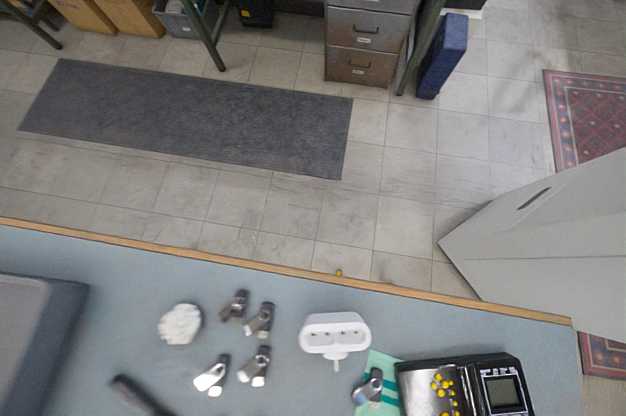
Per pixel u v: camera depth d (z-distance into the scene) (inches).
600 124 49.99
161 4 53.10
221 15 50.76
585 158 47.86
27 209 45.72
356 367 12.15
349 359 12.25
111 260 13.68
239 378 11.81
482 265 33.30
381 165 47.88
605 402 36.74
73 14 54.09
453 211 45.19
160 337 12.57
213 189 46.65
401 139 49.47
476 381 11.14
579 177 27.13
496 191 46.25
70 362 12.27
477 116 50.90
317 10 57.48
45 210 45.64
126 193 46.51
